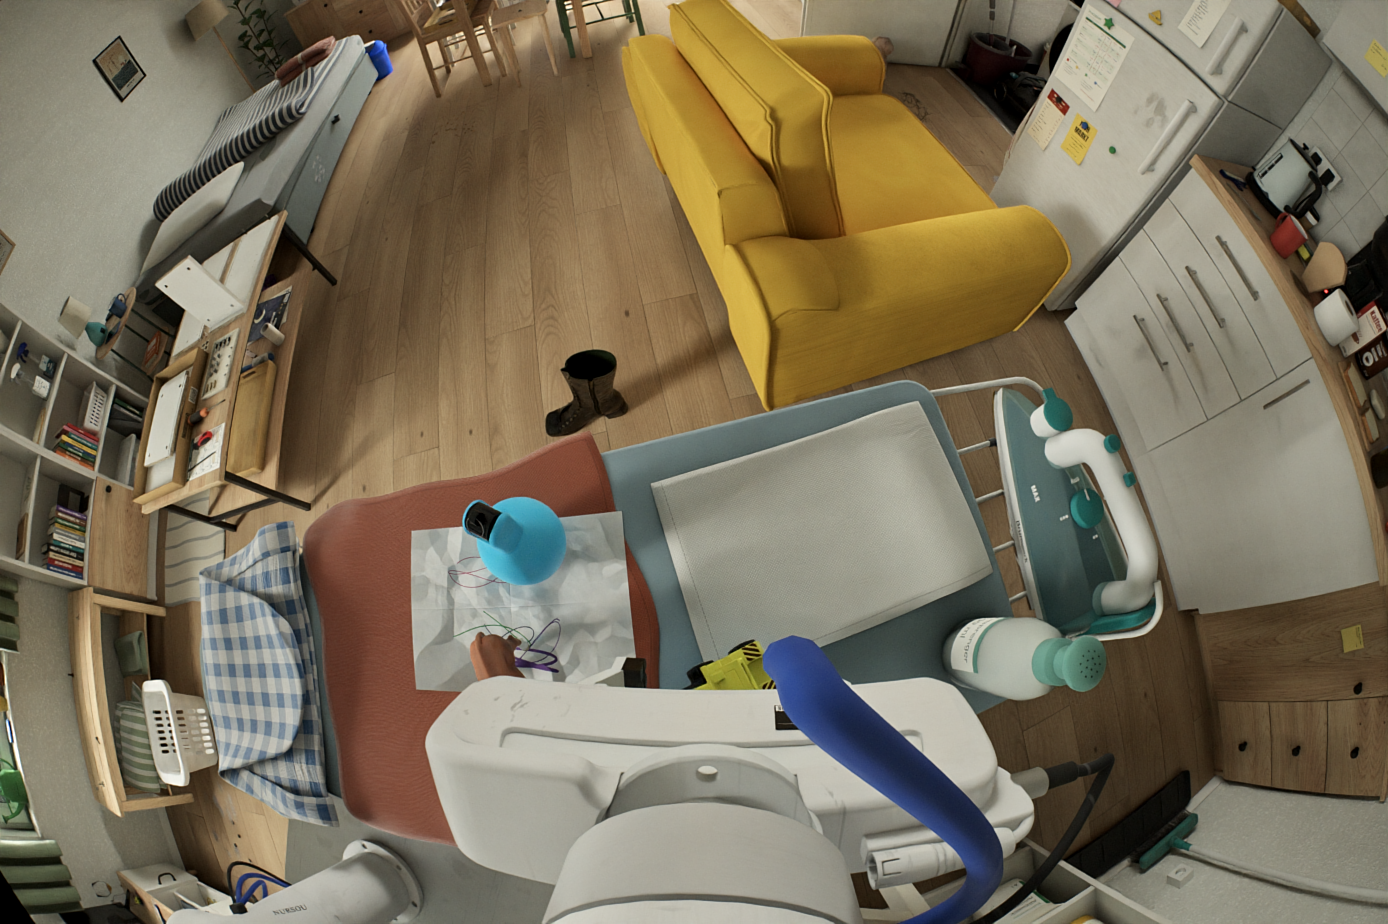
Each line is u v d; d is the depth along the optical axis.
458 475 1.409
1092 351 1.480
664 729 0.149
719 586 0.428
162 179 1.462
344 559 0.434
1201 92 0.619
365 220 1.869
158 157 1.376
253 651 0.383
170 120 1.389
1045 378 1.503
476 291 1.662
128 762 0.657
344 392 1.527
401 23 2.725
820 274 0.938
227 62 1.782
